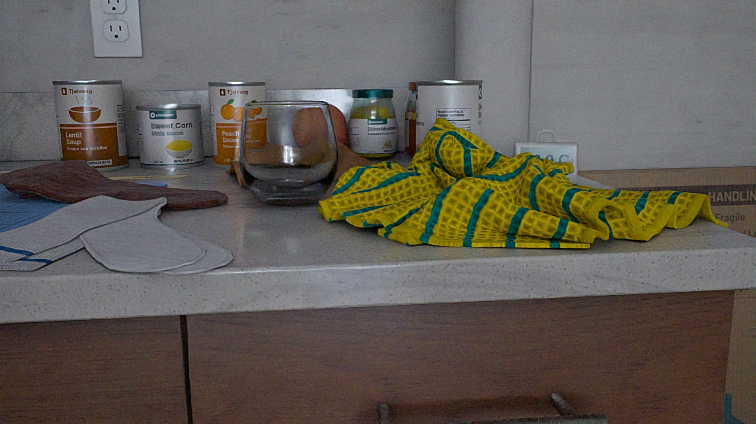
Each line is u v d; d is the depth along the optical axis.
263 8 1.017
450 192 0.503
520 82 0.833
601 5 1.071
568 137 1.107
